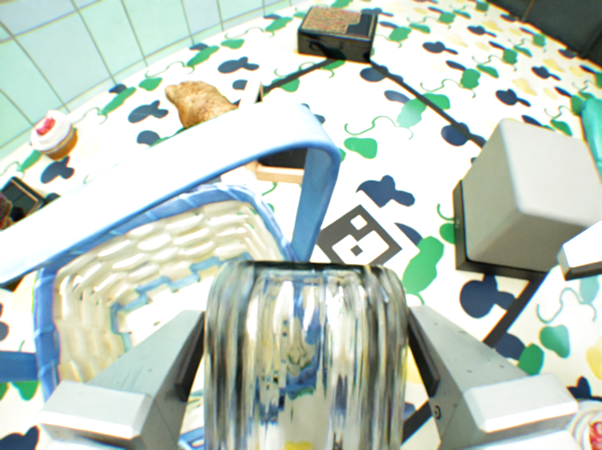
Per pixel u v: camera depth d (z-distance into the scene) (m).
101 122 0.417
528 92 0.454
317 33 0.435
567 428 0.208
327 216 0.342
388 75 0.453
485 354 0.076
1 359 0.131
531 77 0.476
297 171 0.346
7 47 0.309
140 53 0.445
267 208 0.213
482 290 0.304
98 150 0.392
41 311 0.171
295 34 0.507
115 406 0.056
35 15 0.306
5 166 0.387
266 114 0.091
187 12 0.443
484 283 0.308
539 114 0.430
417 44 0.500
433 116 0.414
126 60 0.437
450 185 0.362
